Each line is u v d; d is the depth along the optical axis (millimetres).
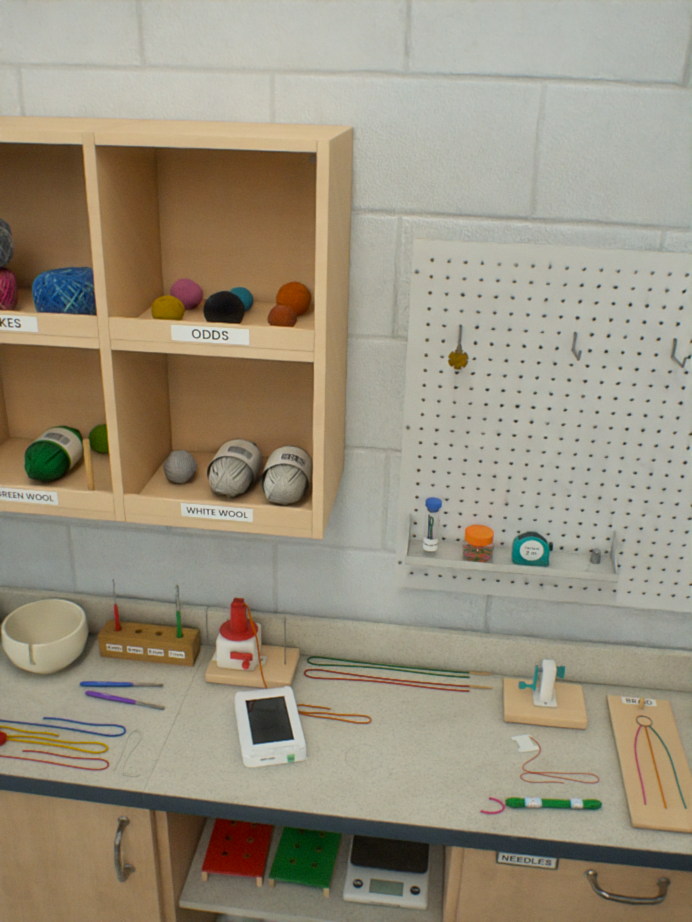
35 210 1435
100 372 1538
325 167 1116
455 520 1541
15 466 1501
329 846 1637
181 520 1354
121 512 1361
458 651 1644
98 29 1318
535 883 1375
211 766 1422
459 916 1426
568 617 1630
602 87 1266
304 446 1547
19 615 1662
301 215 1386
